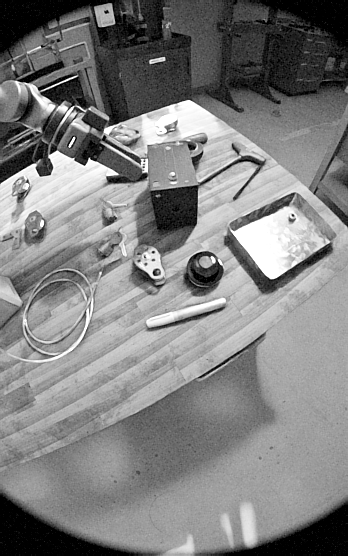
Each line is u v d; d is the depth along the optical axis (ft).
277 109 7.276
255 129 6.623
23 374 1.220
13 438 1.043
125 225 1.640
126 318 1.356
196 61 6.600
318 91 8.328
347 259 1.446
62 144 0.920
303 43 5.612
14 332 1.337
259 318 1.317
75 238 1.620
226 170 1.838
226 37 5.232
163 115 2.282
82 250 1.572
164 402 3.607
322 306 4.143
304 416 3.332
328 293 4.245
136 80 4.836
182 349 1.267
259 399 3.536
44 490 2.863
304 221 1.584
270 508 2.665
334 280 4.352
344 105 7.812
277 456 3.082
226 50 5.624
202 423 3.429
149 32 4.947
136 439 3.347
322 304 4.159
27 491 2.817
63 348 1.289
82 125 0.907
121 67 4.363
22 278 1.505
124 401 1.156
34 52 3.375
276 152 6.086
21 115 0.829
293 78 7.058
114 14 3.823
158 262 1.381
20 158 6.340
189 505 2.805
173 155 1.390
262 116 7.009
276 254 1.479
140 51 4.198
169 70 4.977
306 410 3.372
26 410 1.125
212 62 6.864
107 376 1.216
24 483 2.887
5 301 1.280
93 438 3.351
